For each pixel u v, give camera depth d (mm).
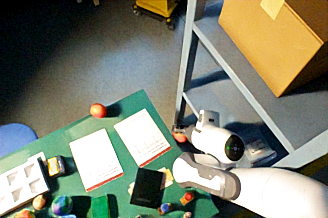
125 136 1106
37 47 2199
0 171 1028
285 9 499
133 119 1139
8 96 2002
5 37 2228
